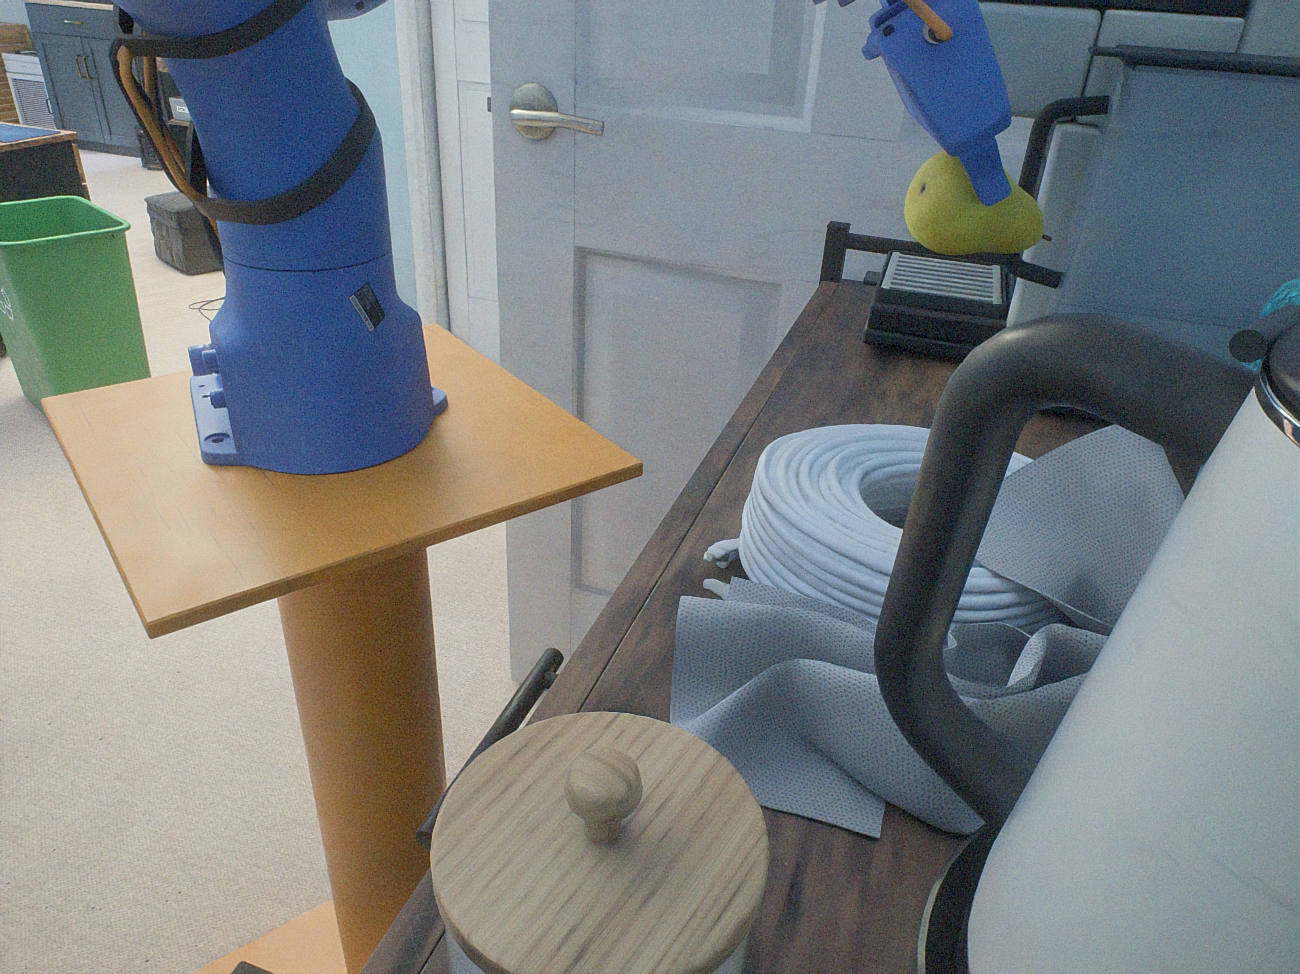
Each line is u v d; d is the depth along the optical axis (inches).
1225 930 7.06
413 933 11.82
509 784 10.20
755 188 43.22
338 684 29.69
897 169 40.76
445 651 67.23
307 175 22.20
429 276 105.39
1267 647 6.67
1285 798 6.58
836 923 12.25
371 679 29.83
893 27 18.96
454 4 92.51
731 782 10.38
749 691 14.06
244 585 21.02
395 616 29.27
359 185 23.21
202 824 53.25
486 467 26.29
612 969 8.41
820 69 39.98
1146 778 7.71
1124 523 15.97
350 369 24.88
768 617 14.75
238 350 24.35
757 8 39.83
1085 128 25.50
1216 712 7.06
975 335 28.95
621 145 44.43
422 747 32.67
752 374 47.96
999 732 13.39
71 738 58.33
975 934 10.38
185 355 110.90
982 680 15.77
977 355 9.75
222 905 48.92
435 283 106.01
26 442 90.70
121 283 89.77
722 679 15.37
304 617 28.54
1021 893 9.39
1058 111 24.00
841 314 33.39
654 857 9.47
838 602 16.14
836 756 14.28
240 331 24.33
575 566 57.73
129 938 47.07
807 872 12.91
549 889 9.09
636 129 43.83
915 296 29.61
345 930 36.82
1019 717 13.34
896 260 32.83
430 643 31.64
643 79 43.01
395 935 11.79
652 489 53.08
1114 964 7.98
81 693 61.75
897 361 29.71
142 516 23.24
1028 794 10.04
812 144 41.48
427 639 31.29
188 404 28.79
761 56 40.65
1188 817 7.28
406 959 11.52
